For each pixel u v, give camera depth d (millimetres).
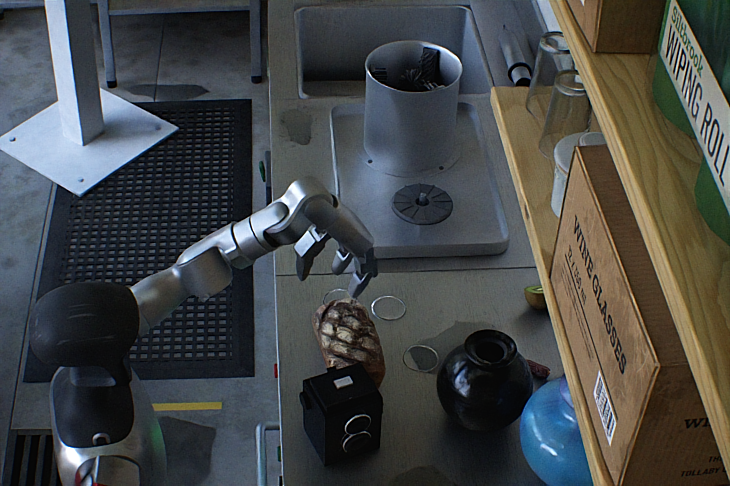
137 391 1533
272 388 3001
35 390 2946
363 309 1823
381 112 2166
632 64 1214
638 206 1051
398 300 1984
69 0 3349
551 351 1910
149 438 1493
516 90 1732
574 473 1559
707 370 888
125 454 1437
